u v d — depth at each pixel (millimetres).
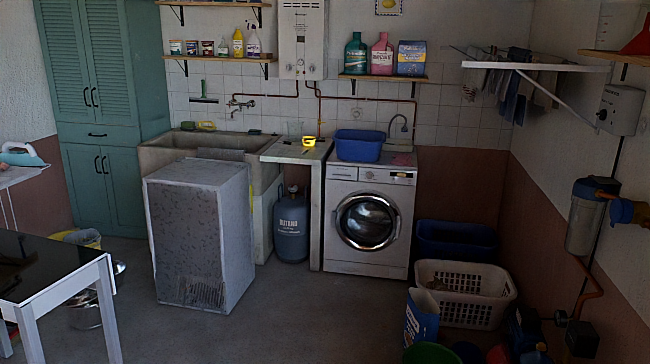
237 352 2431
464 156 3361
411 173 2851
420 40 3146
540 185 2525
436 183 3469
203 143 3547
